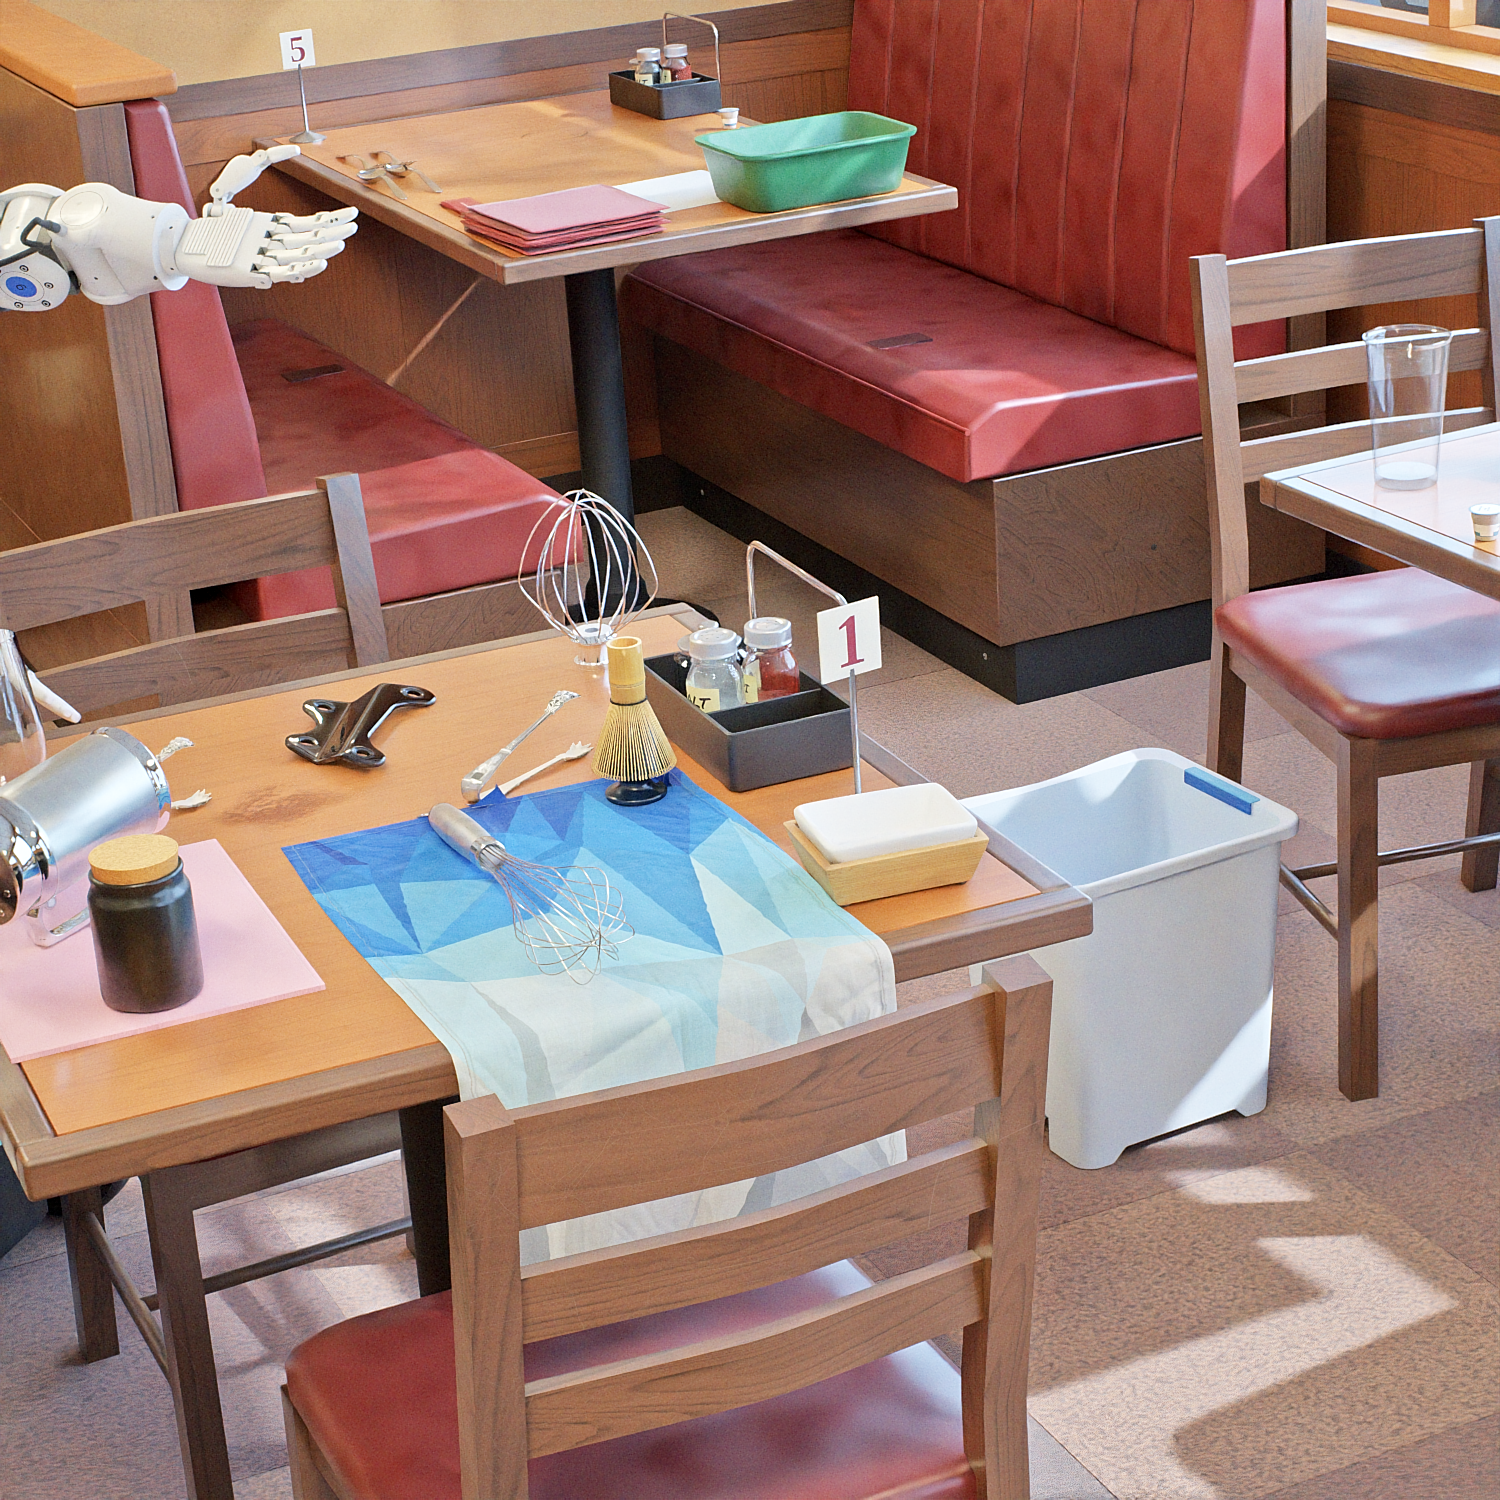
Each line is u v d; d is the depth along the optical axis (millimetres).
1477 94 4406
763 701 2562
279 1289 3319
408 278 5377
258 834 2494
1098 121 4885
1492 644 3524
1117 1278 3234
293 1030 2173
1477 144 4433
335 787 2574
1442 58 4496
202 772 2623
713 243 4363
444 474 4394
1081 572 4679
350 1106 2102
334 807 2535
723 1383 2009
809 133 4586
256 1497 2979
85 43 4118
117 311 3949
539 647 2850
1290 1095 3565
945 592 4780
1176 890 3363
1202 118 4637
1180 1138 3491
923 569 4831
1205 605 4805
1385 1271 3215
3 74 4159
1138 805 3615
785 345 5022
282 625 3060
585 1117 1877
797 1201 1983
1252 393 3696
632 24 5407
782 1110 1921
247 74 5158
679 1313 2357
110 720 2748
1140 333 4854
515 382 5520
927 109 5361
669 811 2482
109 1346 3214
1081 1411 3021
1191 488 4717
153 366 3990
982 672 4793
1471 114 4427
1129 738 4568
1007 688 4731
